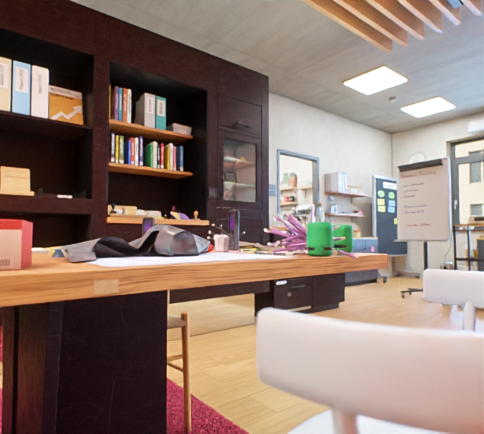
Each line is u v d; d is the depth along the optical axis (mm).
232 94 3019
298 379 260
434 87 5096
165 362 968
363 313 3684
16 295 432
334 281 3841
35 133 2393
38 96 2135
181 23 3573
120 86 2787
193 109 3022
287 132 5441
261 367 286
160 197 3091
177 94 2943
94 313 856
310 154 5762
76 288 475
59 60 2376
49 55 2310
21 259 491
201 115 2917
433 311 3788
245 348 2520
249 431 1443
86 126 2283
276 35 3786
